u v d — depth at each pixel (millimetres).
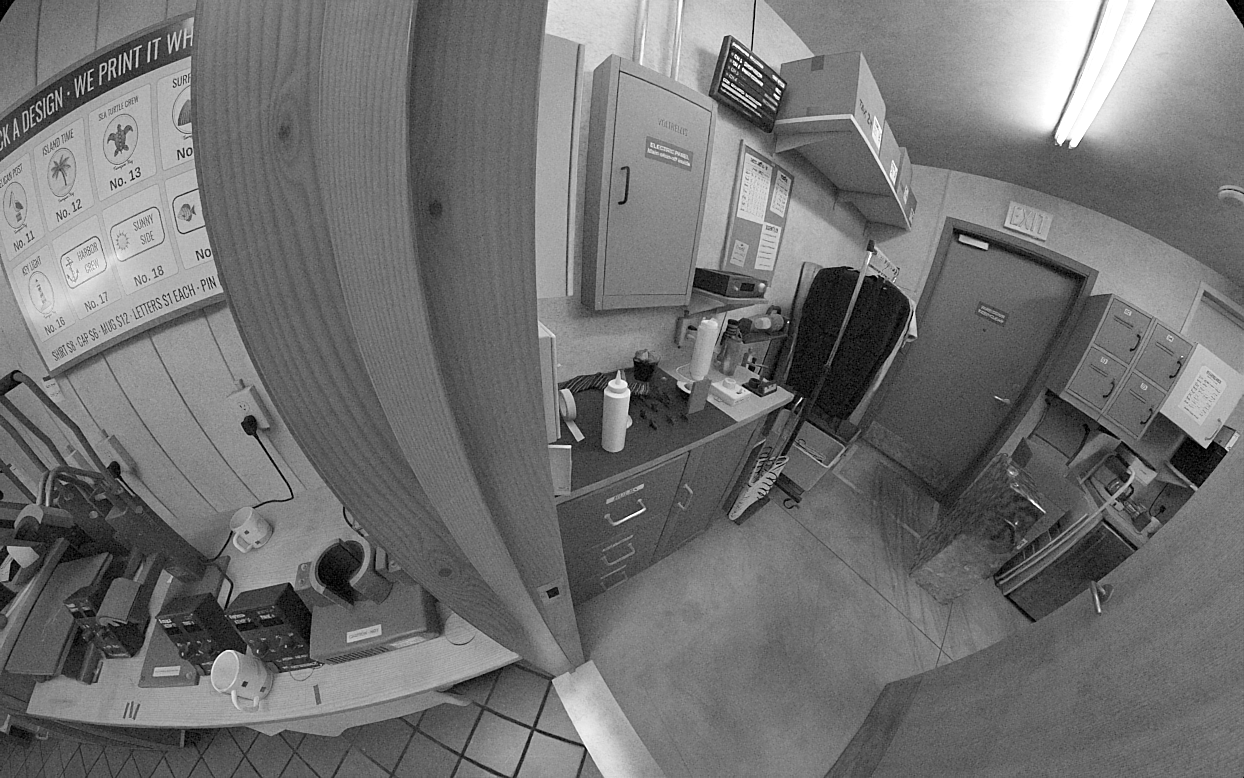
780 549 1312
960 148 673
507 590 209
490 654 381
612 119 477
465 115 62
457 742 506
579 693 735
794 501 1493
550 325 800
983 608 736
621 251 689
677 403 850
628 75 422
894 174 835
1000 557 613
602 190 572
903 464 1885
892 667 679
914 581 1020
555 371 237
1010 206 663
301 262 57
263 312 55
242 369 359
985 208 827
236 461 406
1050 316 686
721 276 845
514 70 59
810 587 1107
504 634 293
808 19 420
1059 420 678
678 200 682
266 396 422
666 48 461
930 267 1317
